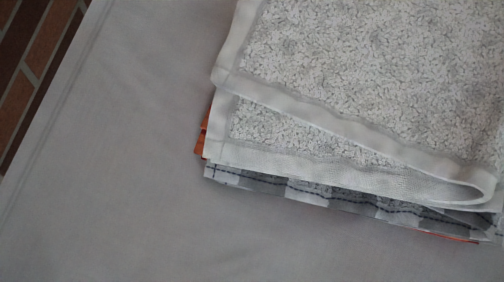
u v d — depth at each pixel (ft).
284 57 1.724
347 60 1.718
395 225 1.786
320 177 1.689
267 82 1.713
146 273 1.779
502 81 1.670
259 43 1.732
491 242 1.701
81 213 1.811
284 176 1.713
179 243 1.791
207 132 1.717
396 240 1.779
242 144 1.708
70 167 1.834
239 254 1.782
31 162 1.839
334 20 1.737
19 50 3.191
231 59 1.726
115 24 1.904
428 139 1.677
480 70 1.698
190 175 1.823
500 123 1.629
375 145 1.677
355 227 1.787
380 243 1.778
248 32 1.738
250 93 1.708
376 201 1.717
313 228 1.789
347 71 1.713
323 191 1.729
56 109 1.864
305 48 1.726
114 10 1.912
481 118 1.659
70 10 3.482
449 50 1.716
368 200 1.719
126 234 1.798
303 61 1.720
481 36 1.719
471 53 1.712
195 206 1.807
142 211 1.808
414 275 1.762
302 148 1.695
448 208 1.677
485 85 1.683
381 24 1.732
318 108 1.697
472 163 1.625
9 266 1.791
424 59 1.714
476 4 1.745
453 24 1.729
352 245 1.779
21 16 3.109
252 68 1.720
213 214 1.802
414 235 1.780
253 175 1.746
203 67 1.876
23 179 1.831
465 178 1.619
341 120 1.691
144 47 1.890
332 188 1.727
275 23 1.740
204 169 1.825
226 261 1.779
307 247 1.781
